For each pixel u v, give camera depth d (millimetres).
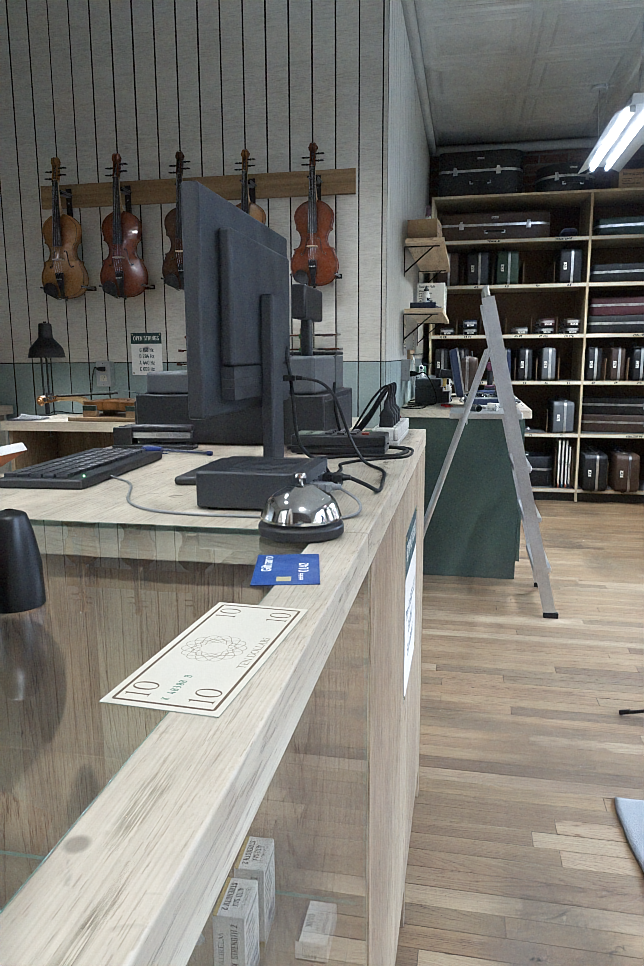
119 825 273
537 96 4754
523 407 3703
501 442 3576
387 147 2966
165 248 3223
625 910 1484
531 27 3739
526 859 1636
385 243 3031
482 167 5401
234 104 3058
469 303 6040
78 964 210
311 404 1392
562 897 1520
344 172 2994
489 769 1992
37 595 509
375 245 3040
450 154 5437
